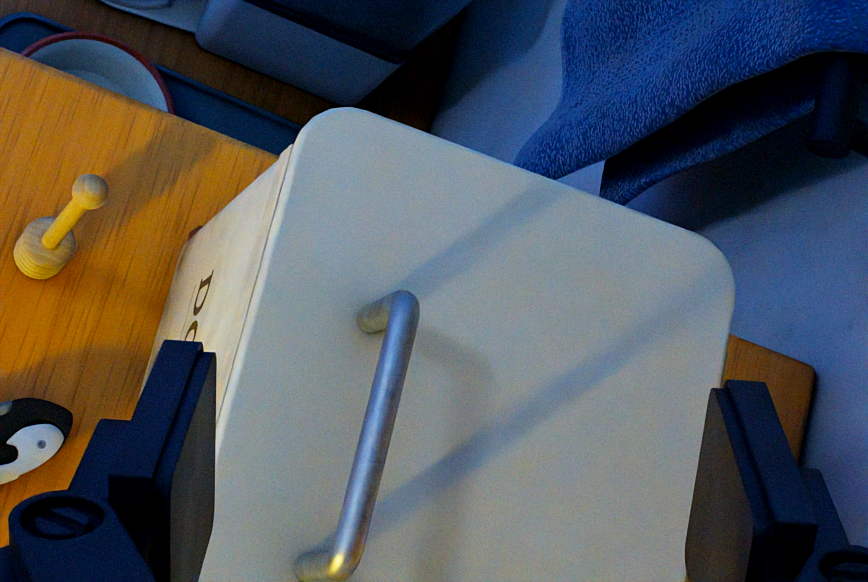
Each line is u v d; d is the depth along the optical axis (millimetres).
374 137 504
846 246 789
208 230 602
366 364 489
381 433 448
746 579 189
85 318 632
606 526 510
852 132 686
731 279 546
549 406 510
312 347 483
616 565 509
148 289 644
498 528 496
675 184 997
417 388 494
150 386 204
